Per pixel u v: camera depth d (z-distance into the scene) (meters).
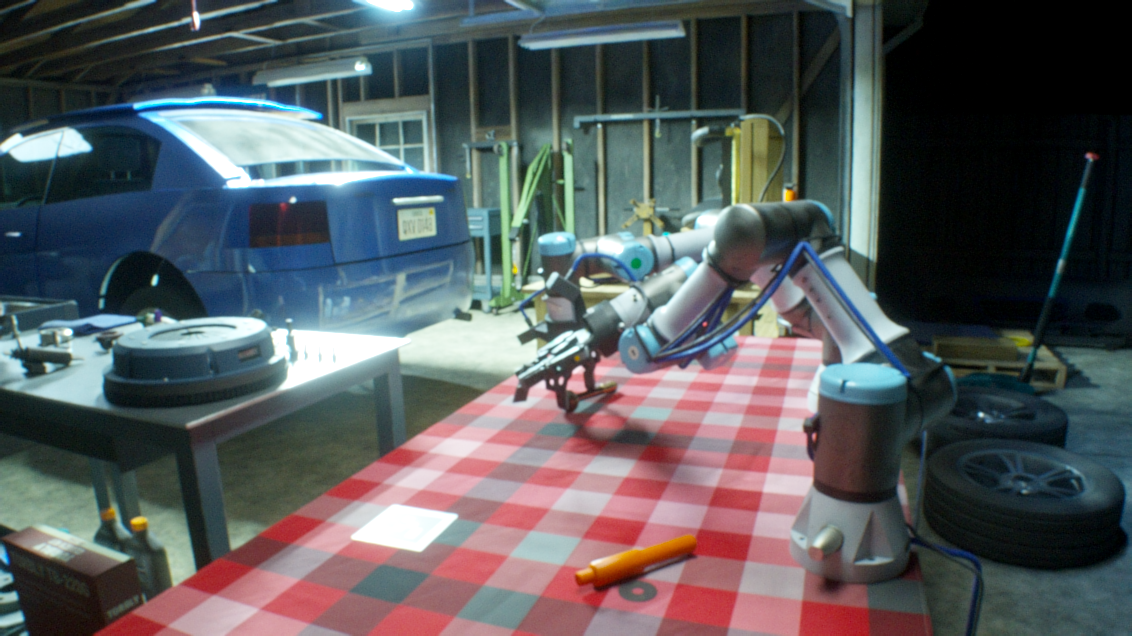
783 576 0.726
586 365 1.326
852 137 5.482
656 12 5.771
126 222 2.975
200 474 0.885
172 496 2.631
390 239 3.193
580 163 6.339
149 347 0.928
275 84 6.626
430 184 3.512
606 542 0.814
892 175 7.526
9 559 1.229
